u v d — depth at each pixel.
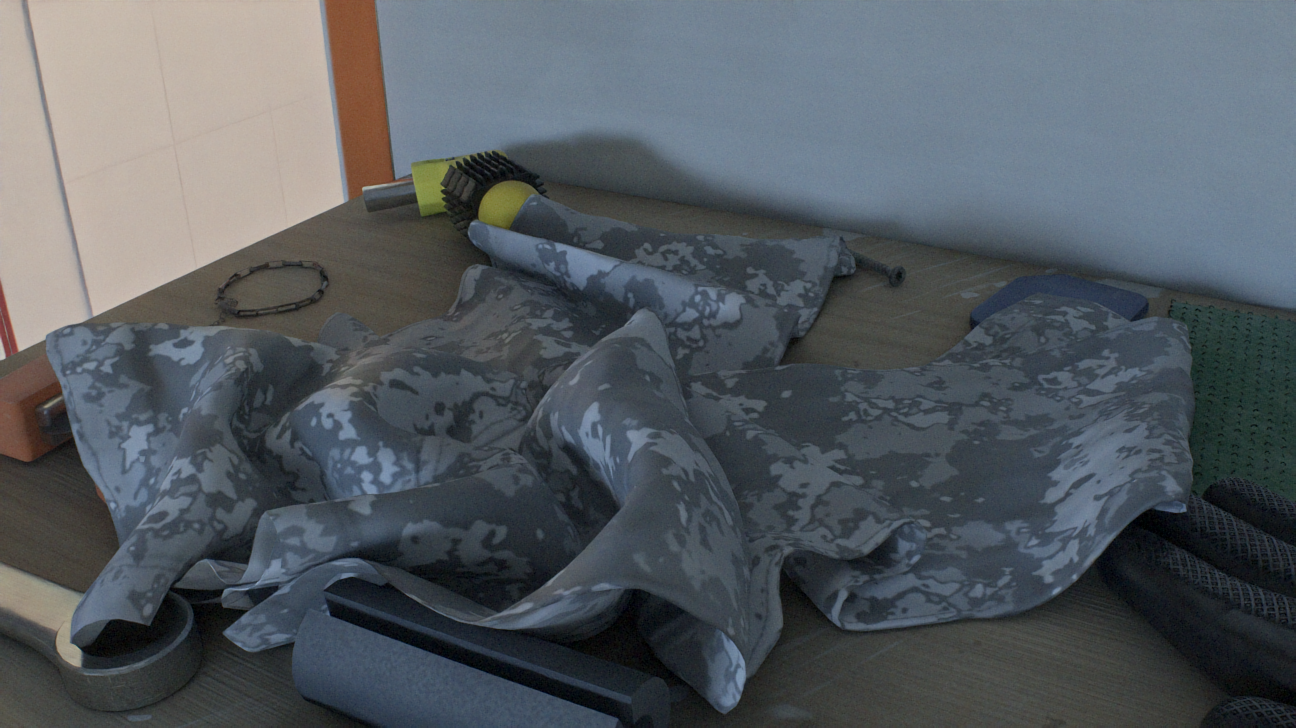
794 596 0.365
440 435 0.414
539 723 0.278
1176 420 0.397
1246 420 0.442
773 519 0.372
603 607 0.315
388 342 0.525
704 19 0.633
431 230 0.652
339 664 0.302
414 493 0.323
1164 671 0.327
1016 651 0.338
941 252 0.605
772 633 0.339
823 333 0.526
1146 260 0.564
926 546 0.381
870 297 0.558
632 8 0.652
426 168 0.658
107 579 0.324
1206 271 0.551
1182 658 0.331
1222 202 0.535
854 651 0.341
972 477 0.414
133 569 0.324
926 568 0.371
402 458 0.367
